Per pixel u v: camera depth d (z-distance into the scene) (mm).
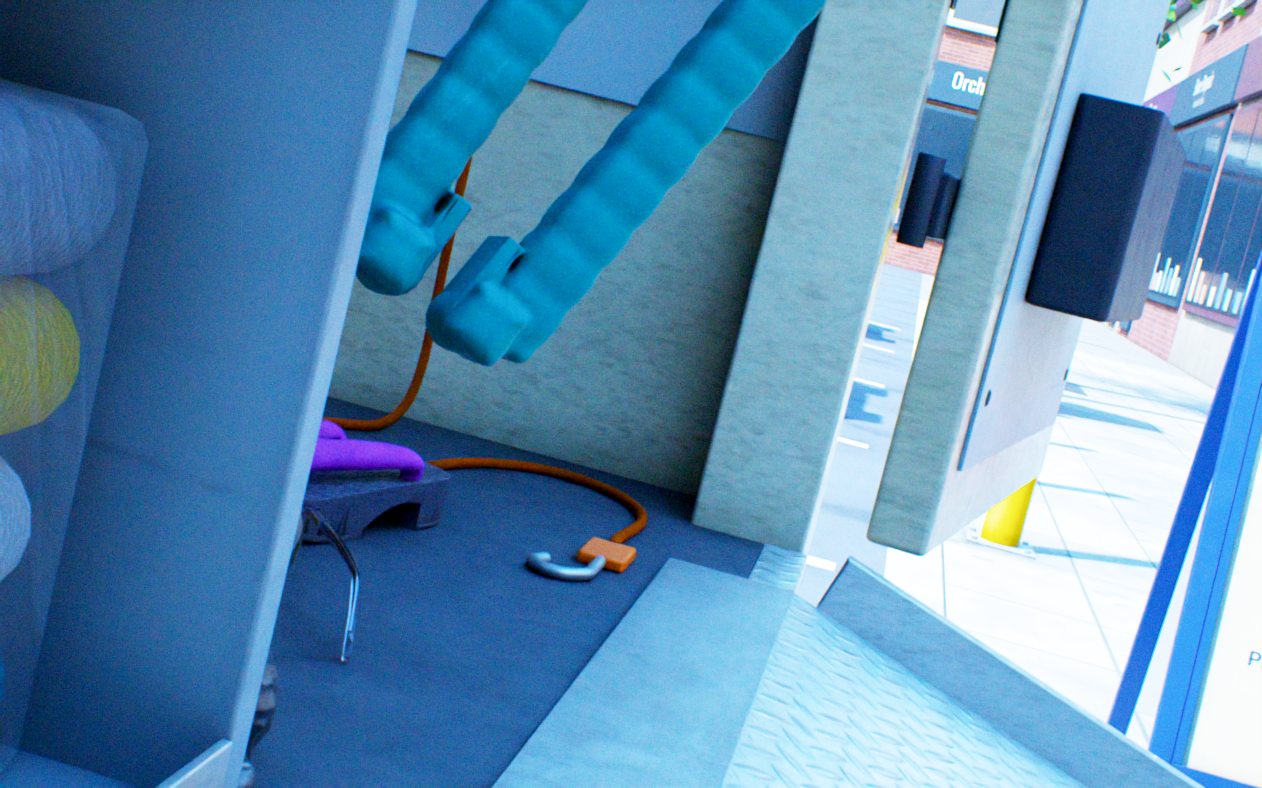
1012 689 1282
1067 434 9743
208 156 575
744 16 734
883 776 1014
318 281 573
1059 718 1279
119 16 575
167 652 590
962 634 1284
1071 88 1550
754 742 936
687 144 733
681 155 732
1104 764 1277
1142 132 1588
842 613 1295
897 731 1118
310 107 569
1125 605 5127
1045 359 1924
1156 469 9065
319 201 571
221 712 589
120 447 587
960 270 1493
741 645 1111
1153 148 1591
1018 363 1717
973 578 4959
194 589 587
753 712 982
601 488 1513
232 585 585
